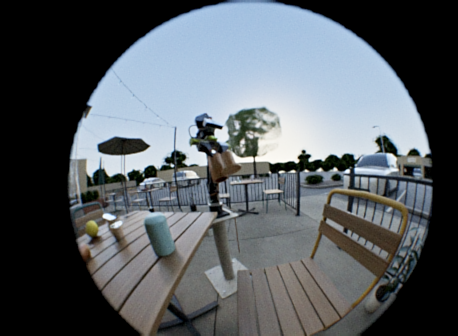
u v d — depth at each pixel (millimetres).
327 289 246
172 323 185
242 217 2314
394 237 87
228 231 1730
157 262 161
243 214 2446
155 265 149
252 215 2397
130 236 220
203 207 3154
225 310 451
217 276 795
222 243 718
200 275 789
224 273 758
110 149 1467
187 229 350
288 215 2215
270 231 1654
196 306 437
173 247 222
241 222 2066
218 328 281
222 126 417
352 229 262
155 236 182
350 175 844
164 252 192
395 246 72
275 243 1324
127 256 128
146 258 158
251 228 1804
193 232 332
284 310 214
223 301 534
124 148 2105
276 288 327
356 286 356
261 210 2683
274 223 1922
